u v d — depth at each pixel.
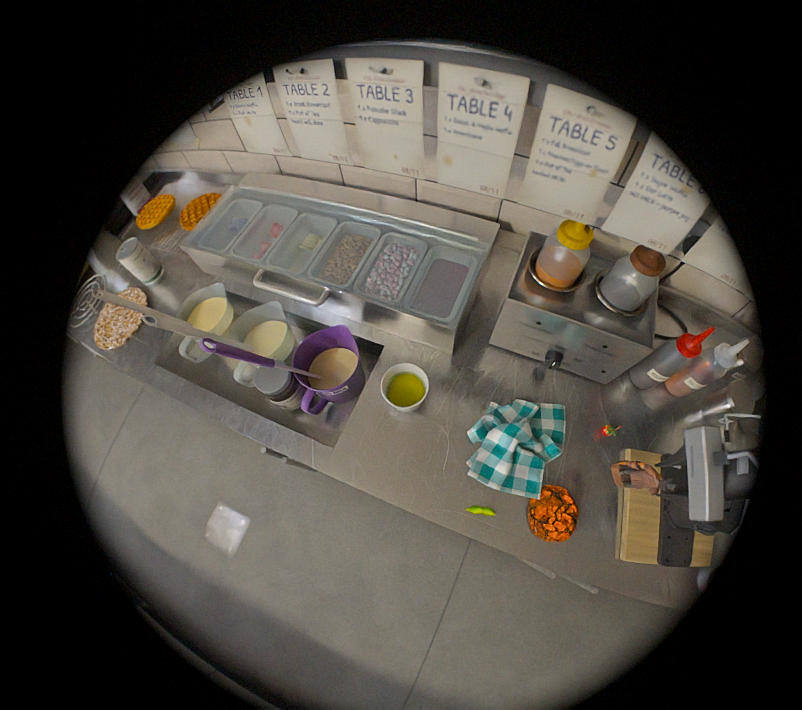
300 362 0.619
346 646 1.184
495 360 0.621
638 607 1.172
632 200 0.247
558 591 1.225
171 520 1.380
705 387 0.582
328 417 0.673
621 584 0.471
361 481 0.551
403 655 1.166
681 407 0.571
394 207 0.657
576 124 0.212
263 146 0.348
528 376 0.607
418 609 1.229
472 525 0.518
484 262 0.594
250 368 0.722
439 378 0.613
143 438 1.531
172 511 1.396
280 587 1.273
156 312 0.597
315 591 1.265
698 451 0.261
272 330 0.676
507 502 0.529
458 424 0.579
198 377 0.720
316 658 1.168
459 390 0.603
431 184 0.661
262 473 1.450
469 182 0.304
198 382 0.716
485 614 1.210
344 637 1.197
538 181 0.272
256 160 0.762
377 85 0.241
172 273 0.748
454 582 1.260
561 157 0.242
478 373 0.613
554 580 1.241
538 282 0.494
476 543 1.311
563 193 0.273
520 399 0.591
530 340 0.557
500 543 0.506
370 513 1.371
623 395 0.585
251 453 1.485
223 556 1.321
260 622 1.221
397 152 0.300
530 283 0.494
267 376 0.580
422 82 0.227
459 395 0.599
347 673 1.144
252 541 1.343
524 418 0.555
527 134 0.485
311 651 1.178
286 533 1.352
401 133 0.279
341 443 0.576
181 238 0.768
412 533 1.336
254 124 0.317
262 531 1.358
